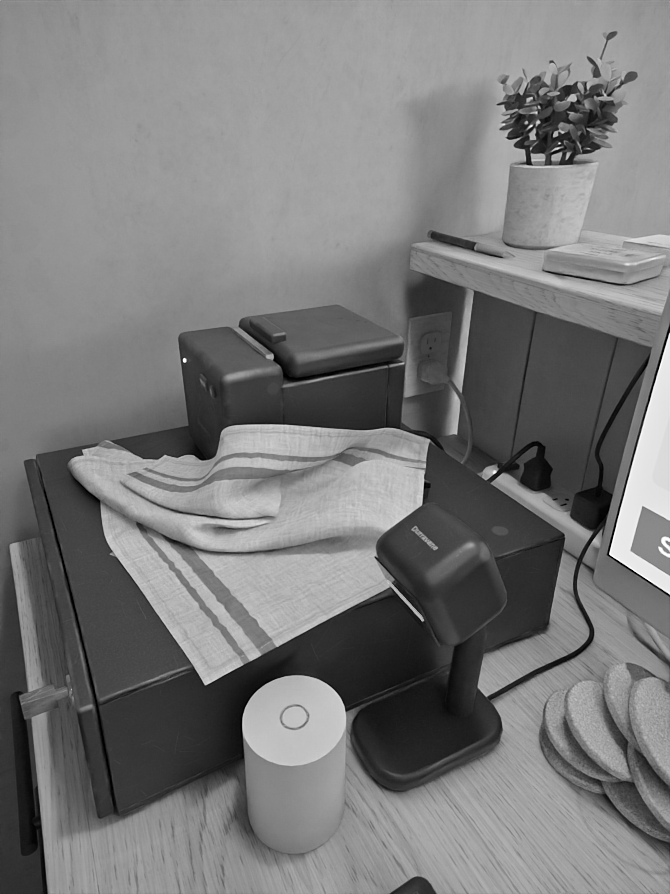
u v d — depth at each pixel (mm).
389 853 440
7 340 670
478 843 447
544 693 553
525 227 751
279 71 681
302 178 734
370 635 501
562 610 640
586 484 778
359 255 805
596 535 660
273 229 743
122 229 673
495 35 771
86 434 745
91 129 629
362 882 425
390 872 430
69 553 538
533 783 483
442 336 912
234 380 556
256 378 564
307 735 419
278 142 707
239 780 483
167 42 629
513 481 788
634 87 889
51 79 602
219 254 727
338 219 773
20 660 834
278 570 512
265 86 680
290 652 468
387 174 778
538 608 590
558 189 722
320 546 541
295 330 634
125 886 426
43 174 626
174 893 422
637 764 446
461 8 741
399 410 653
